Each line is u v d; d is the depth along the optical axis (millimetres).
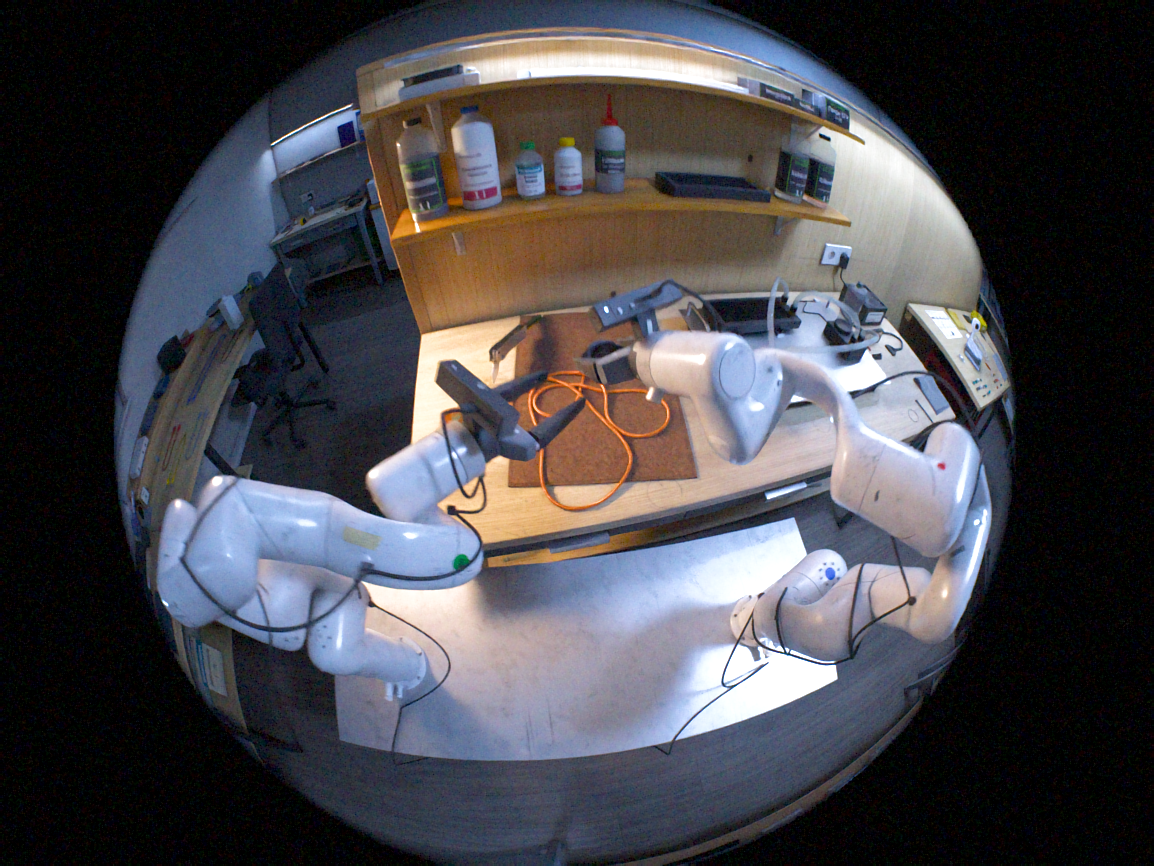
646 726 615
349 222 2545
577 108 710
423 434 910
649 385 478
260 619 362
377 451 2005
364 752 1065
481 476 509
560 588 810
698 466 826
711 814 860
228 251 1815
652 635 735
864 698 1043
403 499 411
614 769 1072
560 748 595
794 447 839
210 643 1090
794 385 411
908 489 250
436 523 425
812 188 801
